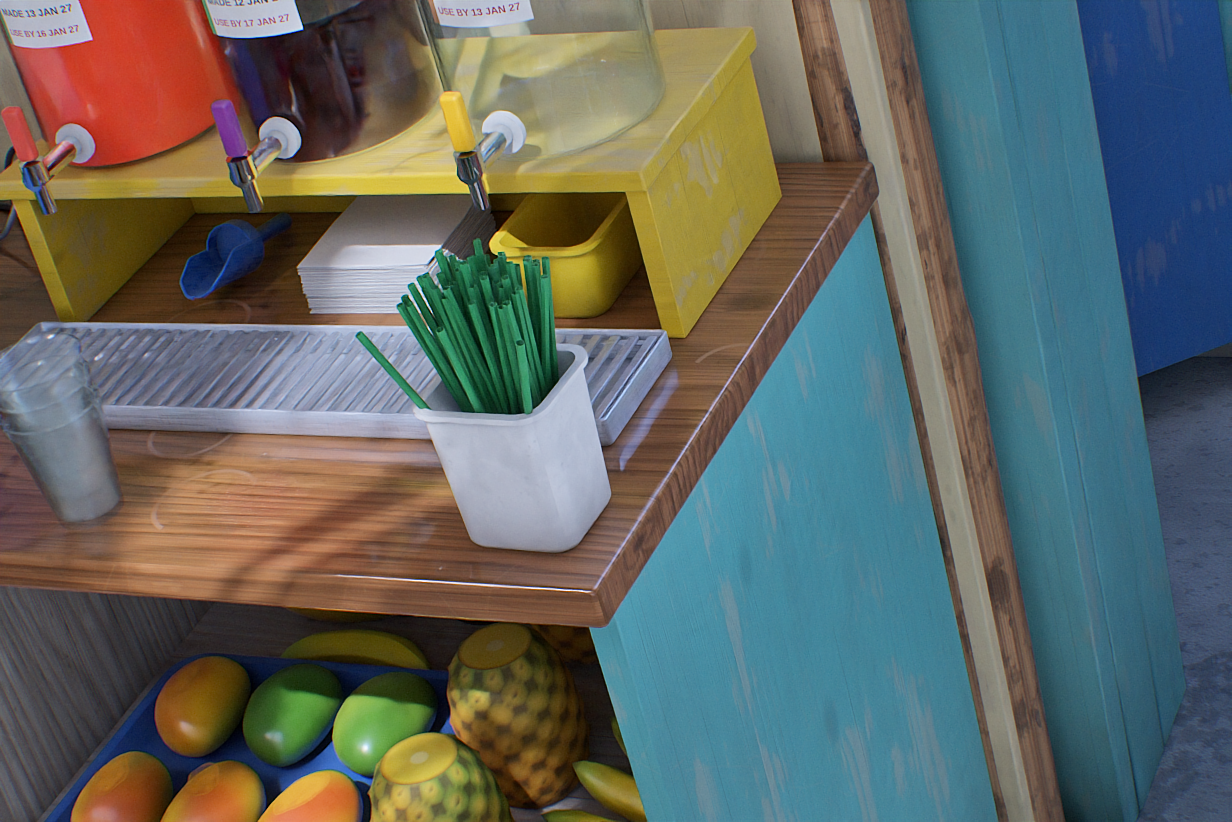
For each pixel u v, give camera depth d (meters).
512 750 2.248
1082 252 2.597
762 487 2.090
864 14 2.210
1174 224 3.289
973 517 2.481
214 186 2.165
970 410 2.435
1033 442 2.555
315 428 2.077
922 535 2.413
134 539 2.016
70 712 2.504
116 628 2.564
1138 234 3.280
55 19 2.139
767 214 2.211
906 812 2.394
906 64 2.265
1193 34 3.176
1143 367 3.371
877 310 2.300
